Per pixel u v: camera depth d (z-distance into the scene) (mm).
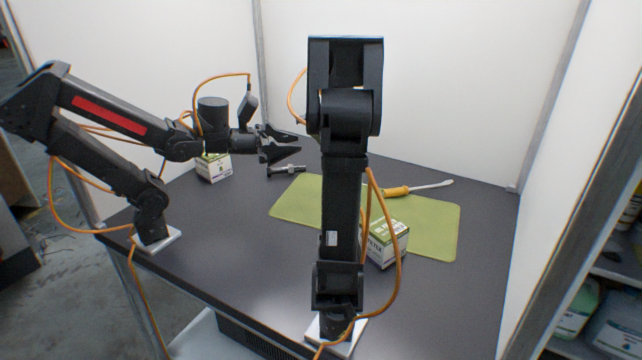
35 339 1416
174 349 1150
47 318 1501
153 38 840
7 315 1509
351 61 427
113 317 1511
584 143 410
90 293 1617
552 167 583
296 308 645
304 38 1081
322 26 1034
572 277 298
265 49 1171
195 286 686
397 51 960
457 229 830
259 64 1192
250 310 641
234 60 1096
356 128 415
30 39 629
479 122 939
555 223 436
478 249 777
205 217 867
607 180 255
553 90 807
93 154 629
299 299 662
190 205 908
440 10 861
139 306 969
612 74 374
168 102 927
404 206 905
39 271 1725
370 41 407
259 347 1104
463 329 609
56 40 665
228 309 657
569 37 744
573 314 1217
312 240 799
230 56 1077
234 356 1132
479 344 585
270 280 700
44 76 528
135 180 685
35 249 1855
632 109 225
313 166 1078
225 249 773
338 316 548
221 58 1047
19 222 2041
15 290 1624
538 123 851
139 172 708
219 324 1177
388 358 565
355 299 559
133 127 641
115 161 656
